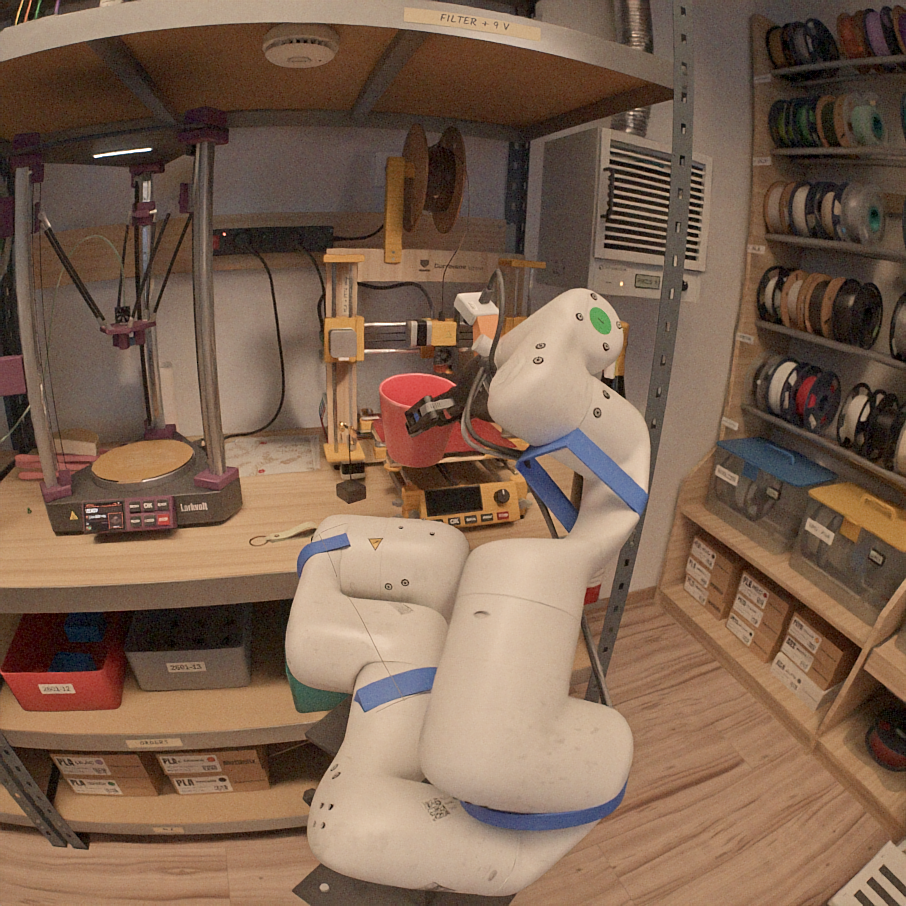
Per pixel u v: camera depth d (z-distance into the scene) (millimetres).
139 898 704
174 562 684
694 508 1672
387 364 1265
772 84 1242
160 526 715
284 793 937
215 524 793
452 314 1271
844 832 857
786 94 1269
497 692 283
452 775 266
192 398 1142
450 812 317
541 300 1329
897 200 1084
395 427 678
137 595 635
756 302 1497
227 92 792
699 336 1527
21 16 632
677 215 686
